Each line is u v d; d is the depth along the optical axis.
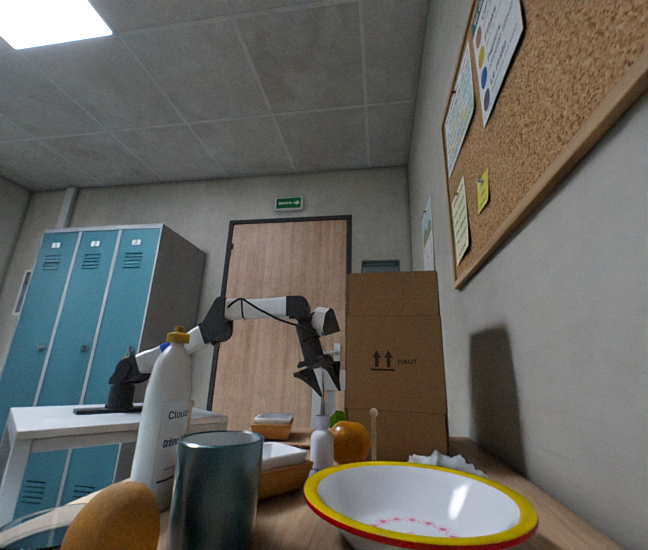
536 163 0.475
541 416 0.495
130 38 1.623
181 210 2.748
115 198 2.899
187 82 1.863
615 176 0.334
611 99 0.314
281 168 2.626
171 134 2.281
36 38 1.621
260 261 2.496
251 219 2.614
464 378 0.941
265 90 1.901
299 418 2.124
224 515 0.272
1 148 2.483
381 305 0.666
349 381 0.636
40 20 1.536
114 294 1.975
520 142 0.526
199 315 2.444
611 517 0.348
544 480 0.490
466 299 0.905
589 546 0.323
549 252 0.464
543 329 0.485
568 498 0.427
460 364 0.984
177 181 2.844
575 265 0.404
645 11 0.280
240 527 0.279
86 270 2.058
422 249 1.769
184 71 1.795
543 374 0.487
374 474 0.409
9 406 1.870
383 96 1.918
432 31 1.356
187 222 2.703
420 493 0.390
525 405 0.549
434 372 0.609
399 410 0.603
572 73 0.385
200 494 0.272
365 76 1.791
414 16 1.485
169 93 1.941
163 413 0.380
